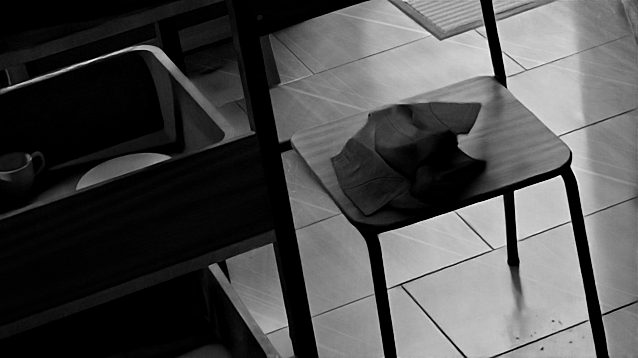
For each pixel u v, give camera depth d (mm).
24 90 2850
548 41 4179
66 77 2870
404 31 4342
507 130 2940
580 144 3756
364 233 2779
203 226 2553
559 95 3949
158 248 2539
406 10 4432
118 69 2899
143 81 2918
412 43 4279
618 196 3561
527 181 2800
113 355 3069
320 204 3711
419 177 2783
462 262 3445
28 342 3040
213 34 4119
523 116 2972
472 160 2859
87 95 2893
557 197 3593
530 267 3395
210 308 3088
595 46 4122
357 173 2884
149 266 2546
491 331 3240
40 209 2442
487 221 3558
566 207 3556
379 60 4230
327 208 3693
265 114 2515
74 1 2401
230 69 4310
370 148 2907
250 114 2522
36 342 3044
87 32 2360
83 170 2832
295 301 2669
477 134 2944
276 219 2595
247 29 2449
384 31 4359
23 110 2860
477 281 3382
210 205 2543
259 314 3402
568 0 4347
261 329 3041
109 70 2894
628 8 3937
